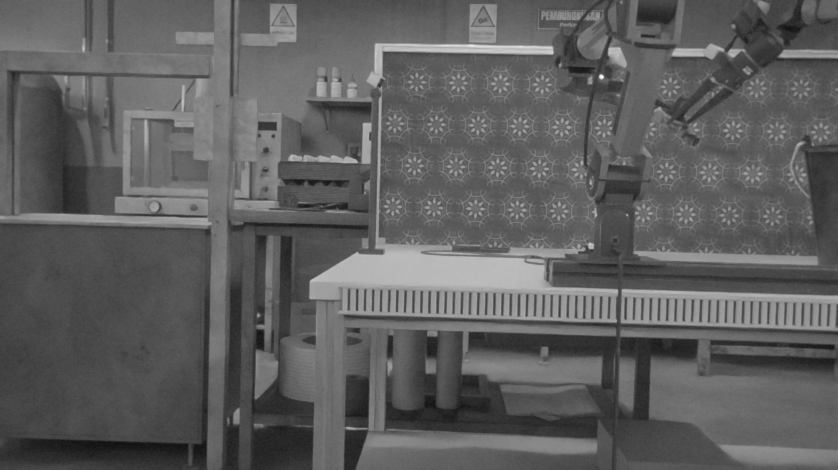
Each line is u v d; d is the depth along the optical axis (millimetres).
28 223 2617
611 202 1327
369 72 5289
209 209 2847
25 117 4897
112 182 5395
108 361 2634
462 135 2357
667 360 4770
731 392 4004
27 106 4900
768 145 2328
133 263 2617
